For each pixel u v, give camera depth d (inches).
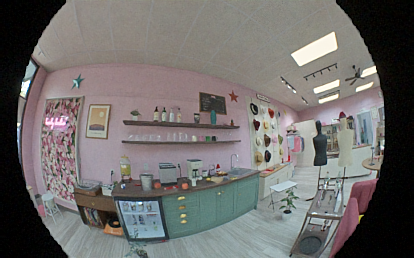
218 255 29.50
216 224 55.17
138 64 70.15
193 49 64.27
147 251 28.07
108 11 20.19
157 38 50.70
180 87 82.60
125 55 57.57
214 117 83.90
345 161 25.16
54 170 25.48
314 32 26.56
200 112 86.63
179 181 62.81
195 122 79.46
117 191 36.25
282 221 43.37
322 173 72.66
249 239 37.60
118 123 59.89
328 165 67.12
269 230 39.91
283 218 44.15
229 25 43.92
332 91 84.60
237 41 55.76
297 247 15.28
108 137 55.50
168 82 79.05
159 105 73.88
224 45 60.41
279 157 127.87
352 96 64.54
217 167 80.74
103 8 16.70
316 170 104.02
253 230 44.79
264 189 82.06
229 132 95.57
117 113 60.30
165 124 66.42
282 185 65.29
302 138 141.88
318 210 17.03
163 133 72.24
